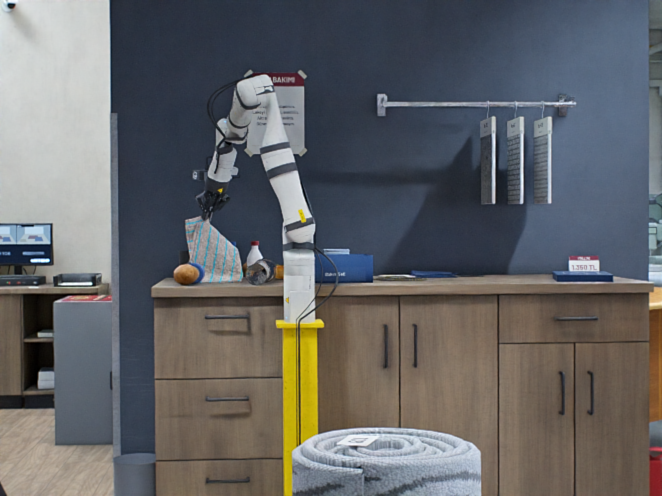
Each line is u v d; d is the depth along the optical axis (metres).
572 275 3.712
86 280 7.084
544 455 3.681
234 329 3.605
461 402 3.659
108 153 7.149
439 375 3.652
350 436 0.962
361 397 3.637
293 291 3.382
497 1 4.220
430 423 3.654
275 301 3.612
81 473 4.999
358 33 4.188
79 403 5.630
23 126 7.110
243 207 4.173
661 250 7.858
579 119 4.250
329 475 0.875
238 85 3.349
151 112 4.143
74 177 7.138
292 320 3.383
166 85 4.145
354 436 0.962
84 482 4.826
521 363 3.670
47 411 6.637
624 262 4.274
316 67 4.180
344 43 4.185
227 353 3.605
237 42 4.159
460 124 4.221
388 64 4.198
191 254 3.803
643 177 4.272
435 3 4.204
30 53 7.103
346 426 3.636
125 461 4.121
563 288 3.648
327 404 3.630
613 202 4.266
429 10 4.203
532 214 4.246
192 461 3.605
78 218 7.145
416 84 4.206
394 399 3.644
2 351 6.662
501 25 4.223
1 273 7.121
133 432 4.165
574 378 3.691
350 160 4.196
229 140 3.645
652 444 5.569
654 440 5.669
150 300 4.158
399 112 4.204
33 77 7.107
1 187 7.109
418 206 4.217
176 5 4.141
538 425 3.678
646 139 4.269
